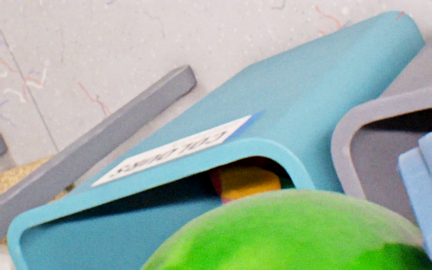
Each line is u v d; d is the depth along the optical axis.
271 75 1.002
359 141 0.647
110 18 1.289
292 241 0.114
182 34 1.242
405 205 0.689
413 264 0.116
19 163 1.459
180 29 1.241
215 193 1.084
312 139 0.704
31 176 0.938
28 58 1.382
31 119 1.418
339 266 0.111
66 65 1.352
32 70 1.385
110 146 1.044
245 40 1.200
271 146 0.654
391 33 0.998
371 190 0.644
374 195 0.646
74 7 1.312
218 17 1.208
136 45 1.283
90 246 0.883
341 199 0.127
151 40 1.268
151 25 1.260
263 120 0.756
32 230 0.820
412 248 0.118
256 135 0.707
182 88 1.215
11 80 1.411
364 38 0.963
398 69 0.955
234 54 1.214
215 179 1.064
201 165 0.687
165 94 1.175
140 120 1.110
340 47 0.969
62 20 1.329
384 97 0.605
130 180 0.724
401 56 0.982
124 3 1.270
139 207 0.963
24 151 1.446
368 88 0.854
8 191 0.913
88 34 1.315
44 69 1.374
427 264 0.117
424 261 0.117
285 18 1.163
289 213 0.120
